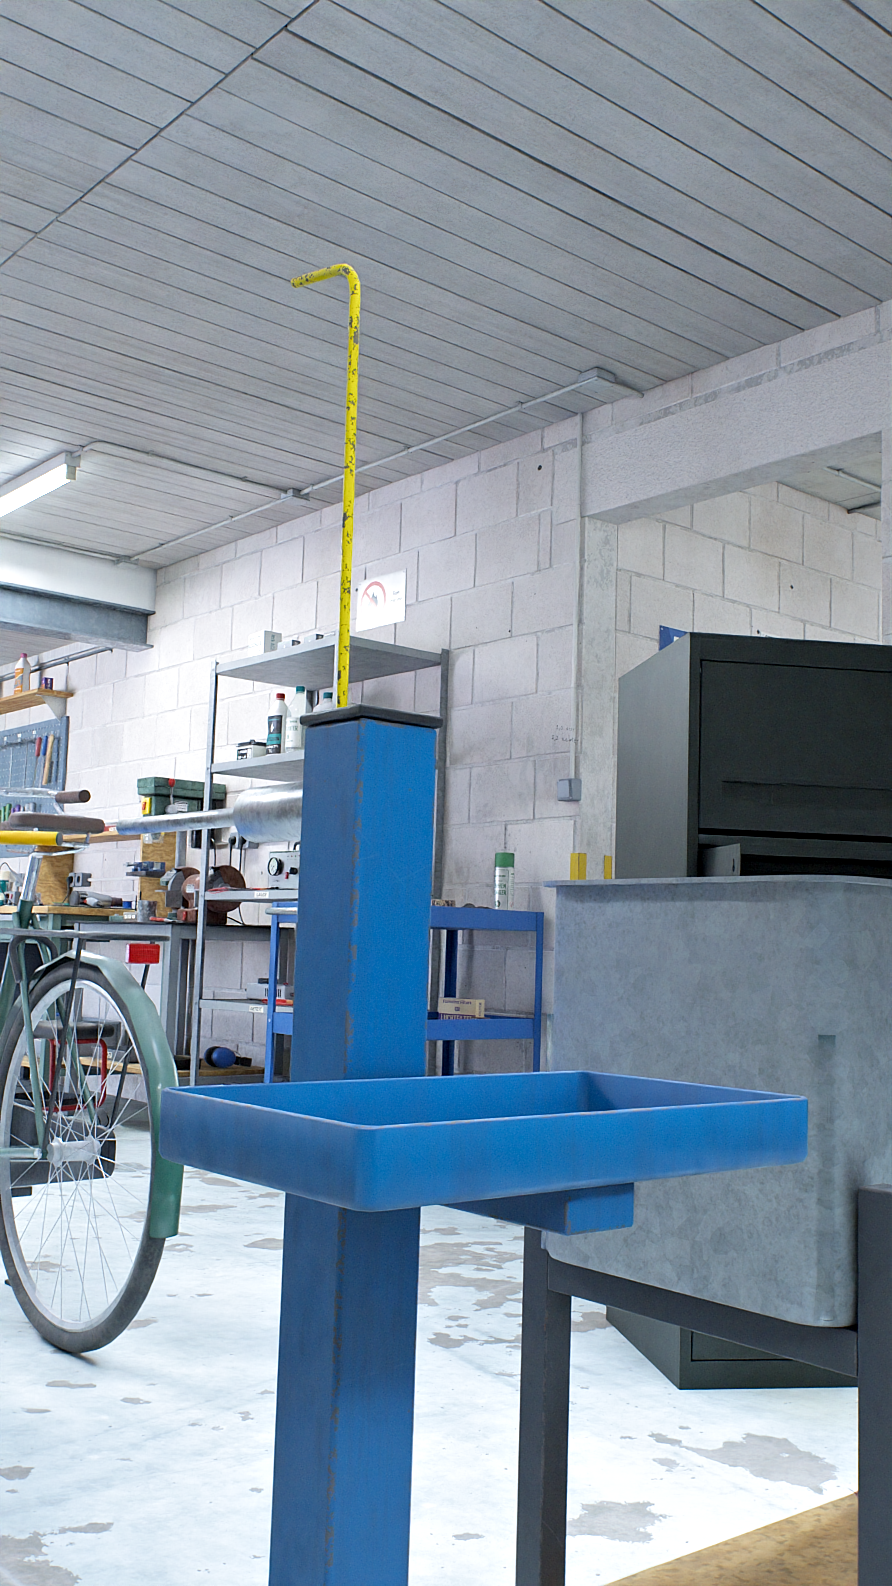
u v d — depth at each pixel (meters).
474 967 4.914
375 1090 0.688
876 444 3.972
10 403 4.833
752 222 3.490
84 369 4.521
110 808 7.095
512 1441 2.160
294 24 2.794
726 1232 1.080
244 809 0.797
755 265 3.703
